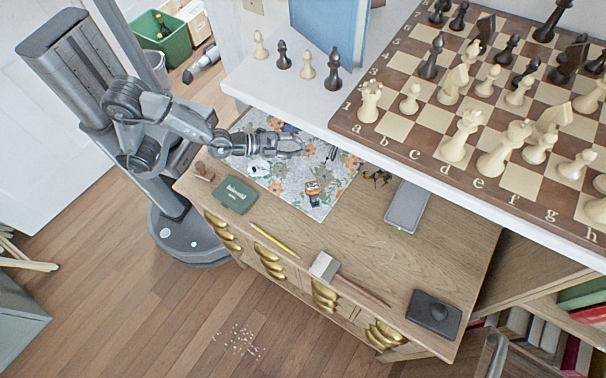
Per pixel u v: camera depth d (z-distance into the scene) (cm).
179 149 108.6
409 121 43.3
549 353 83.9
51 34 81.7
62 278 169.5
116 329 155.9
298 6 51.5
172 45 234.4
